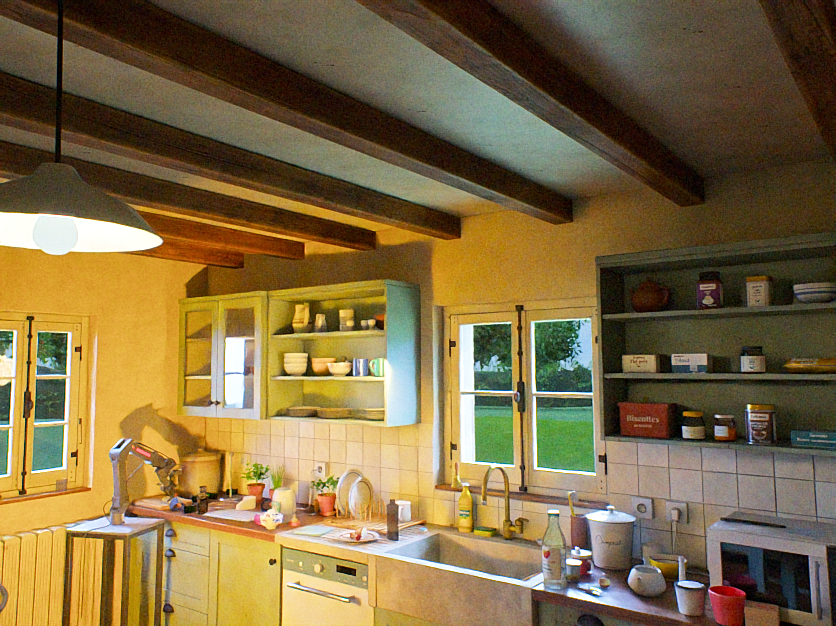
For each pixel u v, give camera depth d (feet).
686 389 9.314
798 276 8.605
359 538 10.544
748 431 8.227
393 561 9.625
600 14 5.014
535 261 10.849
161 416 14.748
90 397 13.718
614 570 9.082
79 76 6.043
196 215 9.881
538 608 8.438
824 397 8.370
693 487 9.232
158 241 3.657
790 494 8.559
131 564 13.901
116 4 4.618
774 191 8.881
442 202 10.643
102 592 12.472
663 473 9.471
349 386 12.969
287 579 11.090
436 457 11.852
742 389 8.906
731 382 8.987
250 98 5.588
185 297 15.366
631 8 4.939
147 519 12.356
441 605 9.123
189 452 15.257
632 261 8.946
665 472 9.455
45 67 5.871
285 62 5.751
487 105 6.710
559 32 5.271
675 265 9.042
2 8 4.235
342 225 12.116
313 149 8.026
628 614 7.656
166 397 14.865
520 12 4.970
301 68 5.865
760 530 7.596
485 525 11.087
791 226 8.742
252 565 11.605
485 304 11.699
